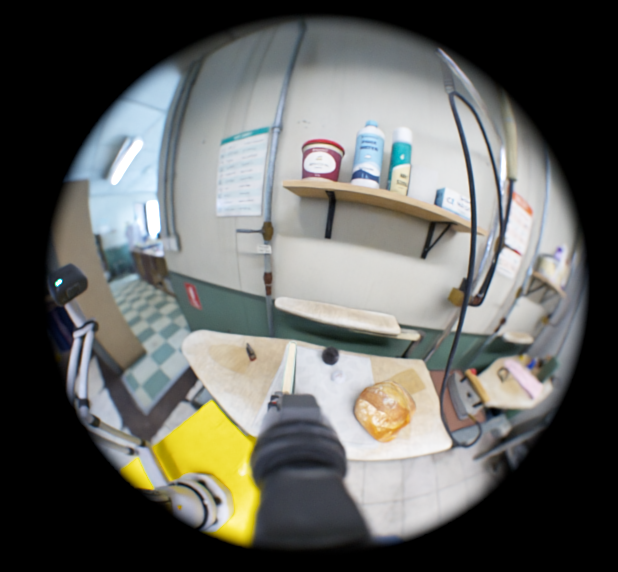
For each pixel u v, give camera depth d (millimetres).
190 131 344
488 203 277
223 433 214
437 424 232
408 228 425
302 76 206
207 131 351
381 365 482
